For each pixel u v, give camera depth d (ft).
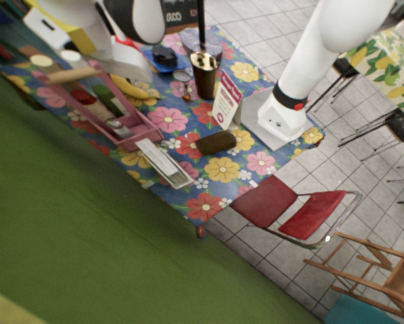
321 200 1.996
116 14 0.744
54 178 0.887
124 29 0.811
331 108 5.849
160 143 1.427
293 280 4.069
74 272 0.488
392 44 3.152
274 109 1.516
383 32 3.140
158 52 1.433
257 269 3.723
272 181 2.783
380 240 5.254
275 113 1.555
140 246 0.903
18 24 2.773
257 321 1.147
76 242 0.598
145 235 1.077
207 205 1.441
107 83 0.933
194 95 1.624
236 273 1.980
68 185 0.929
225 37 1.903
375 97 6.852
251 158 1.676
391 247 5.340
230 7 5.346
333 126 5.686
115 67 1.189
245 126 1.711
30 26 0.830
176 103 1.549
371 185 5.659
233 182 1.561
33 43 2.783
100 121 1.131
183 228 2.078
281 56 5.609
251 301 1.444
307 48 1.045
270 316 1.454
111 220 0.928
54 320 0.356
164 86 1.547
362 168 5.698
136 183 2.501
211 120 1.625
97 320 0.418
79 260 0.538
